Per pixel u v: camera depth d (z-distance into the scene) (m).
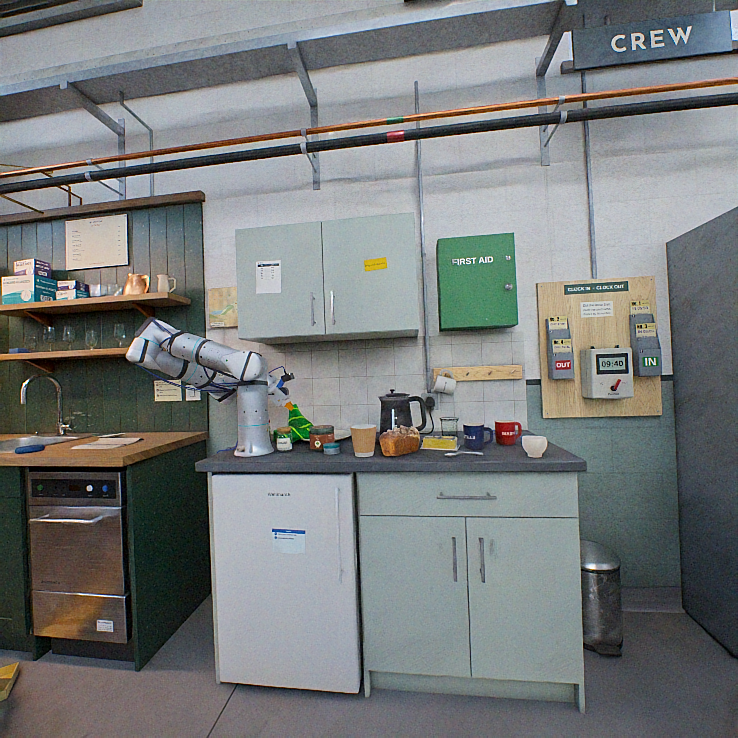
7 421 2.116
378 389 1.828
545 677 1.174
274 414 1.900
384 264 1.518
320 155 1.891
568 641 1.165
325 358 1.866
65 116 2.103
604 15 1.474
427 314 1.779
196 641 1.577
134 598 1.420
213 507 1.321
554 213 1.732
